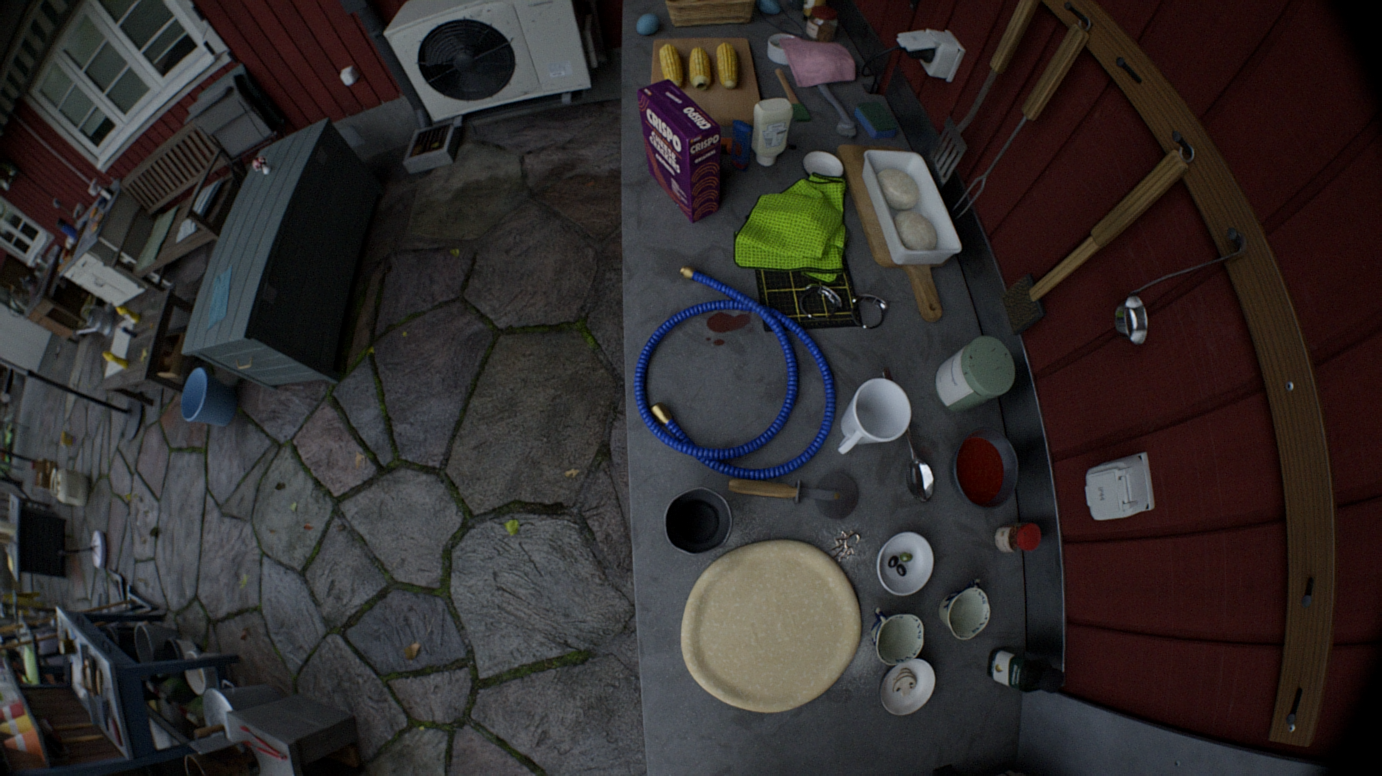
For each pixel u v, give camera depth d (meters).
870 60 0.682
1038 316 0.527
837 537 0.628
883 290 0.749
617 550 1.492
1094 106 0.355
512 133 2.166
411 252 1.963
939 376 0.674
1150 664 0.274
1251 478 0.186
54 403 2.084
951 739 0.497
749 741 0.536
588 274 1.835
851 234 0.789
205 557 1.517
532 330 1.773
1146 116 0.259
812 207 0.760
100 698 0.506
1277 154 0.111
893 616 0.527
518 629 1.416
